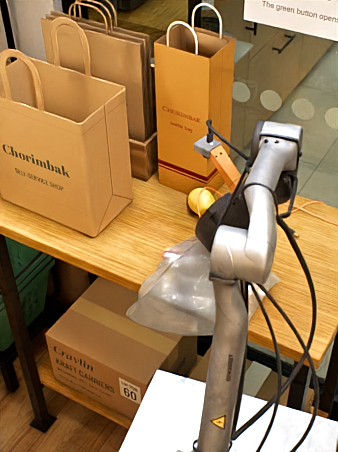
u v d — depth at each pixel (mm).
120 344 1786
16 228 1448
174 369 1837
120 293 1918
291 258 1367
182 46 1407
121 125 1358
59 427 2072
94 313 1866
